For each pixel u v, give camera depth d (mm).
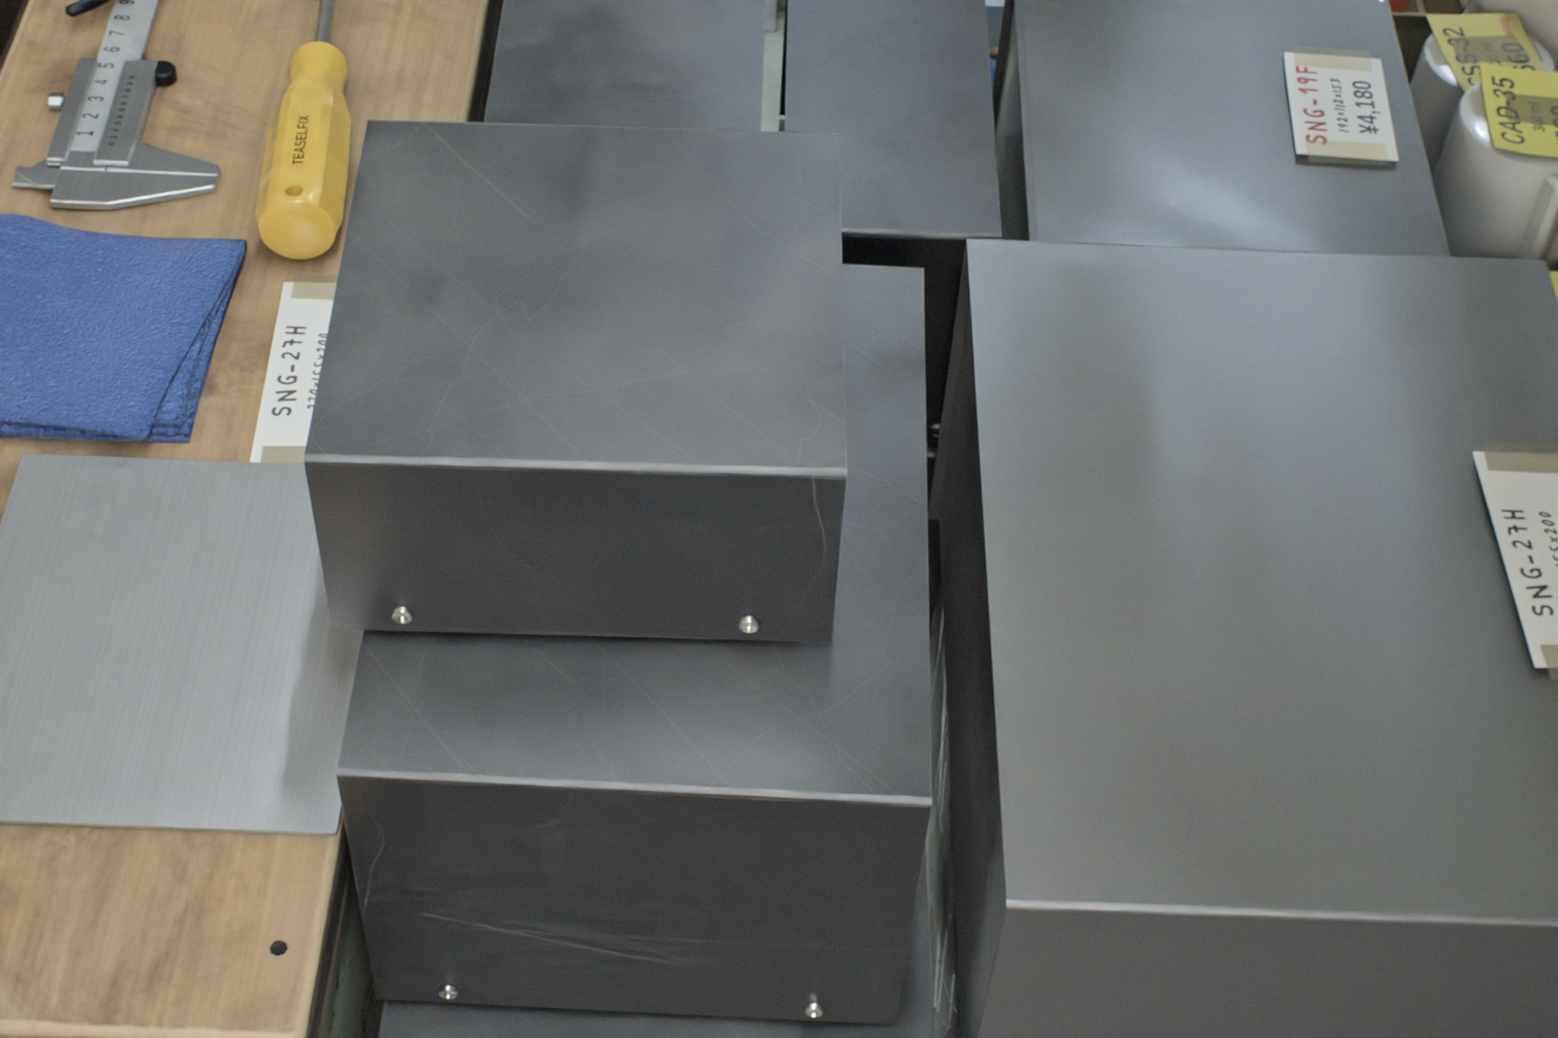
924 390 726
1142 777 650
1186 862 631
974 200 835
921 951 737
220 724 673
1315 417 746
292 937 628
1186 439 738
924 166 847
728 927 675
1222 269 792
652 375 620
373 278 642
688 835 638
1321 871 631
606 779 624
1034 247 796
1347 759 656
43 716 672
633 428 607
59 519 723
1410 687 674
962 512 817
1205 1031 670
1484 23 993
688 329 633
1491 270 796
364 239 653
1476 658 682
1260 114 893
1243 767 653
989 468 726
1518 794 650
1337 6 941
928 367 873
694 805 627
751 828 634
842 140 855
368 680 643
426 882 662
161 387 749
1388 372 761
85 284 784
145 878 639
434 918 677
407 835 643
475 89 889
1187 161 872
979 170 846
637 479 601
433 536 619
